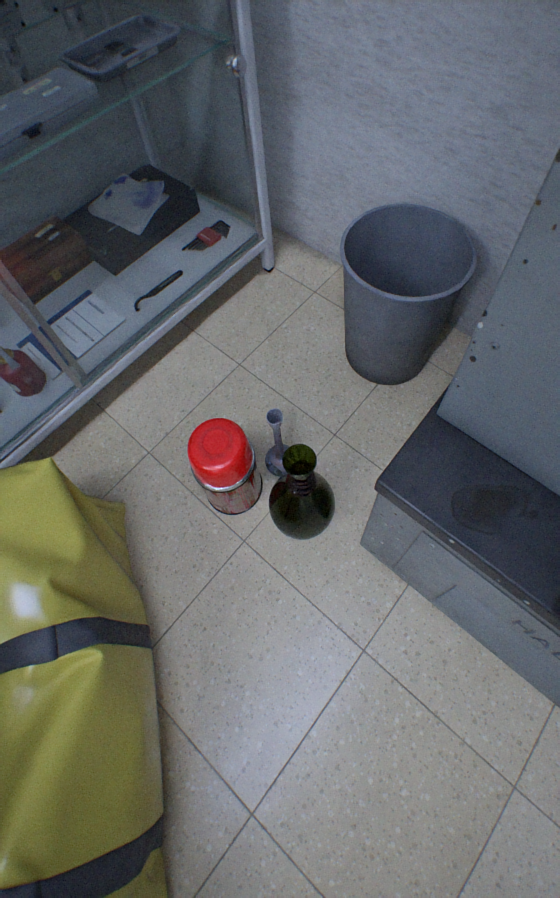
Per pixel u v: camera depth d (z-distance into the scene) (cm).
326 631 79.0
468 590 58.6
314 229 120.4
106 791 52.2
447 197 87.3
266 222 108.0
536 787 66.8
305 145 102.5
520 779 67.4
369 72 80.6
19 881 41.5
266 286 119.8
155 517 90.6
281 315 114.6
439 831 65.0
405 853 64.0
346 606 80.9
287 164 110.5
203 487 79.5
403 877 62.7
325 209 112.4
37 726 51.3
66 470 96.6
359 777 68.7
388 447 95.6
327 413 100.2
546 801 65.9
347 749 70.5
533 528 50.2
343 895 62.1
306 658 77.1
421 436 56.5
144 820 55.6
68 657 54.3
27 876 42.2
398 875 62.8
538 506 51.4
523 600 48.5
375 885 62.4
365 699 73.7
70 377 87.4
